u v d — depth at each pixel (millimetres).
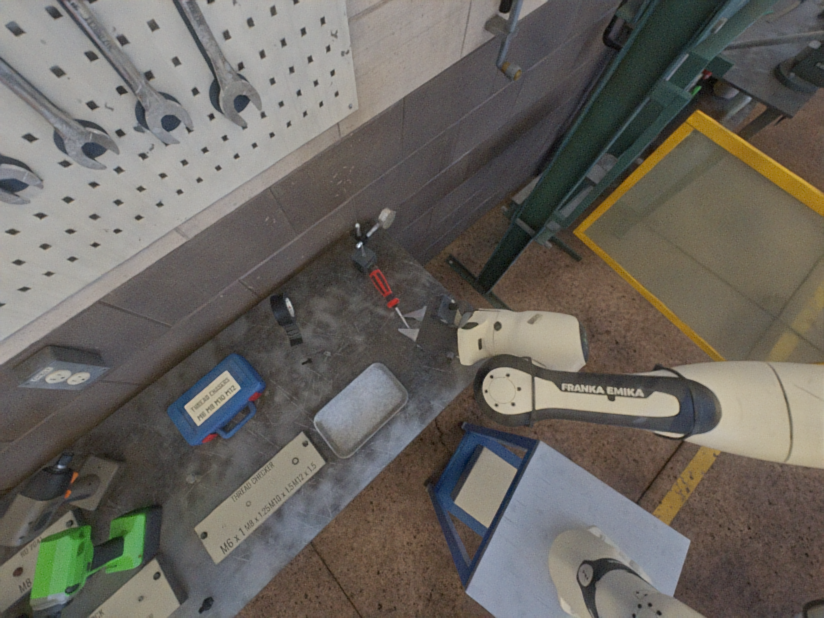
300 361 846
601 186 856
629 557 673
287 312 803
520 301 1849
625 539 684
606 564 565
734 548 1439
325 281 924
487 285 1809
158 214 504
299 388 823
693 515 1483
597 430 1611
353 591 1401
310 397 815
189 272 665
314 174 710
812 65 1116
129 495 745
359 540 1464
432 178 1142
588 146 850
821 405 285
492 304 1838
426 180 1116
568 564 624
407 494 1525
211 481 753
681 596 1383
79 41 316
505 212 1223
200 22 354
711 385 322
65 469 617
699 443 337
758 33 1268
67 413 722
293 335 868
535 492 715
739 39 1257
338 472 756
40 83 318
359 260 884
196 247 630
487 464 1278
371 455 768
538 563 671
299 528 719
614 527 691
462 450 1387
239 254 731
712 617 1358
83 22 298
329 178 754
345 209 896
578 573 589
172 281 651
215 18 375
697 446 1581
